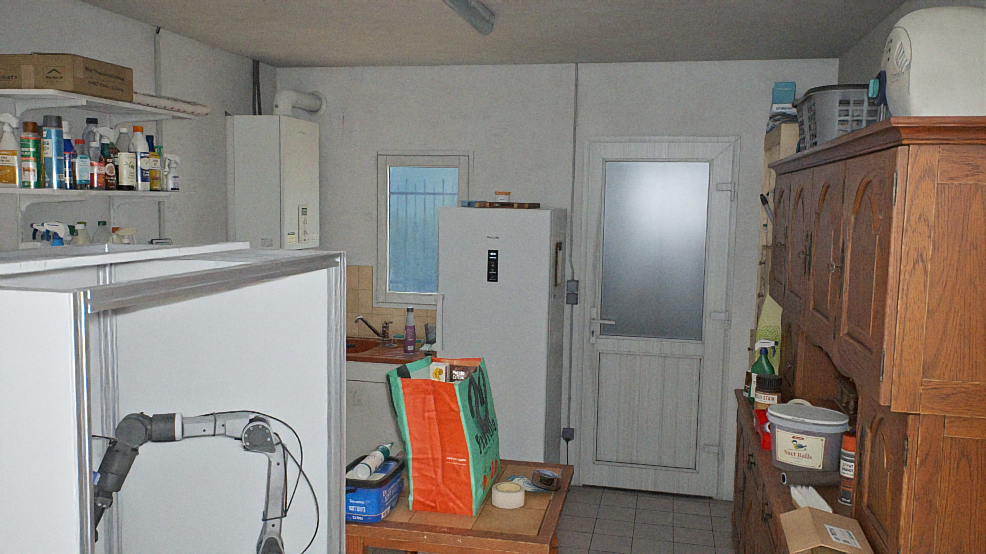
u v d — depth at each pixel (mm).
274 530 1809
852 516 2203
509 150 4818
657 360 4749
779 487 2496
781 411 2677
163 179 3654
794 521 2088
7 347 1043
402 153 4951
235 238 4580
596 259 4744
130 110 3402
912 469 1749
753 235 4568
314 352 1887
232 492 1971
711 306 4632
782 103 4217
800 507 2290
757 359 3534
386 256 5031
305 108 4893
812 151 2542
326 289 1865
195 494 1994
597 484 4875
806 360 3224
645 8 3320
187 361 1964
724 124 4544
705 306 4646
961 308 1685
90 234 3525
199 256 1895
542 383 4193
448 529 2400
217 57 4432
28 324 1033
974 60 1897
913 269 1693
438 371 2728
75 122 3412
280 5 3399
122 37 3677
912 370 1713
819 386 3223
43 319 1027
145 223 3885
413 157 4927
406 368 2818
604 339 4781
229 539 1985
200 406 1968
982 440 1718
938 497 1742
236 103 4640
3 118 2966
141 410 2006
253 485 1956
